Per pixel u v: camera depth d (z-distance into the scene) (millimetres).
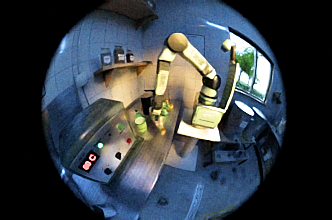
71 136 82
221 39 370
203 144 1226
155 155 387
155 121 617
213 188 447
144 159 359
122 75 633
